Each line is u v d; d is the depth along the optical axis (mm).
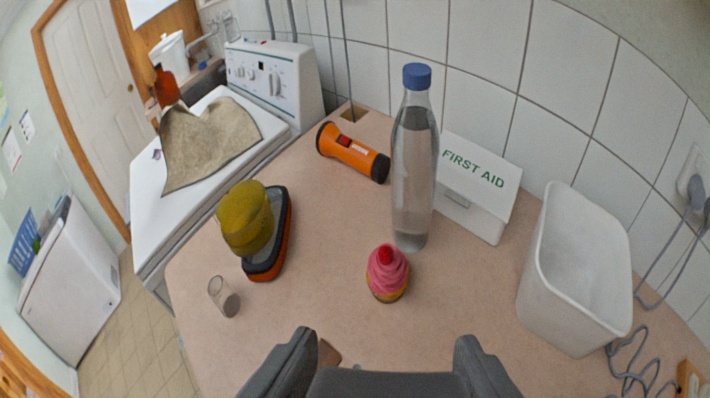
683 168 149
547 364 259
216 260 418
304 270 393
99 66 1075
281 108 658
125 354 1114
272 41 658
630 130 227
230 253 425
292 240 430
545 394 238
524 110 373
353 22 545
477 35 368
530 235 382
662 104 160
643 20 139
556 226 336
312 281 380
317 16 614
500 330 302
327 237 427
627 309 183
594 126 282
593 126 283
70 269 873
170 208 474
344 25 569
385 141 567
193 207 465
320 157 557
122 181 1604
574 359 251
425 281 362
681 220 156
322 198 481
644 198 238
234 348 321
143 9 898
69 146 969
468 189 376
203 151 541
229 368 303
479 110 443
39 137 644
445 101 491
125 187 1648
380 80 589
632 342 225
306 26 666
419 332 319
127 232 1714
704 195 100
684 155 143
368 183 493
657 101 166
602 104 255
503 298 328
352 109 654
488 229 368
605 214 262
